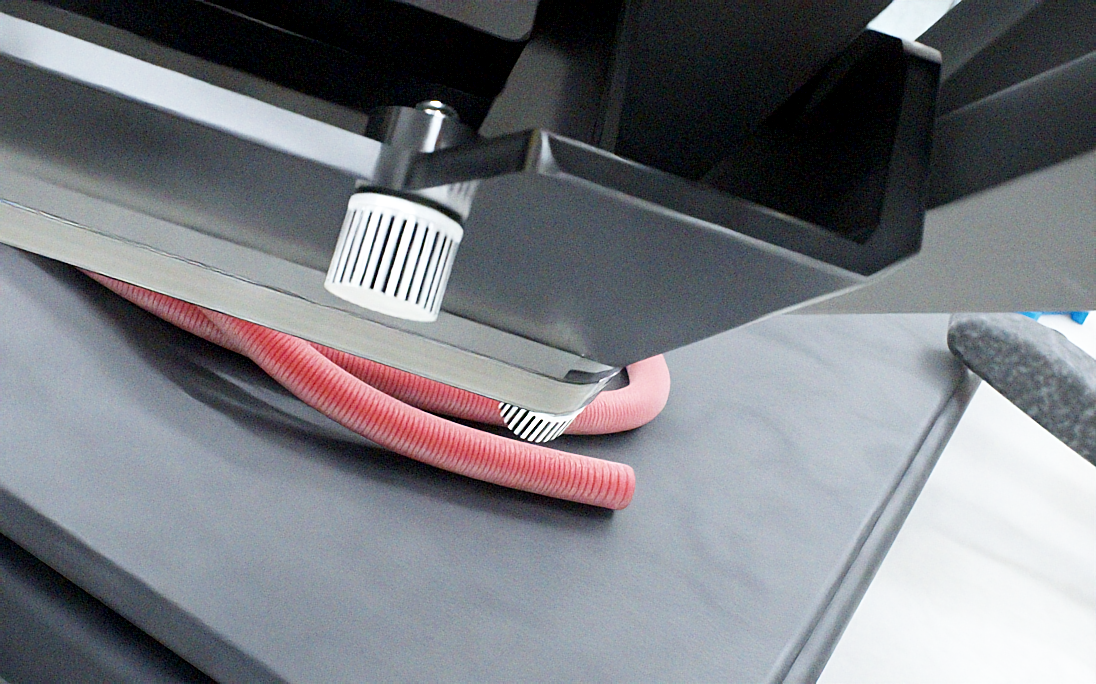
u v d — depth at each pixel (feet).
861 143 0.370
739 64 0.358
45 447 0.865
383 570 0.898
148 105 0.361
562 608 0.937
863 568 1.143
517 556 0.961
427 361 0.529
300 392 0.974
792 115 0.423
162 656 0.829
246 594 0.834
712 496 1.116
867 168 0.362
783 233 0.335
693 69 0.366
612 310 0.428
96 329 0.976
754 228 0.333
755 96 0.364
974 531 1.475
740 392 1.269
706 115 0.377
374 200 0.373
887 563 1.359
